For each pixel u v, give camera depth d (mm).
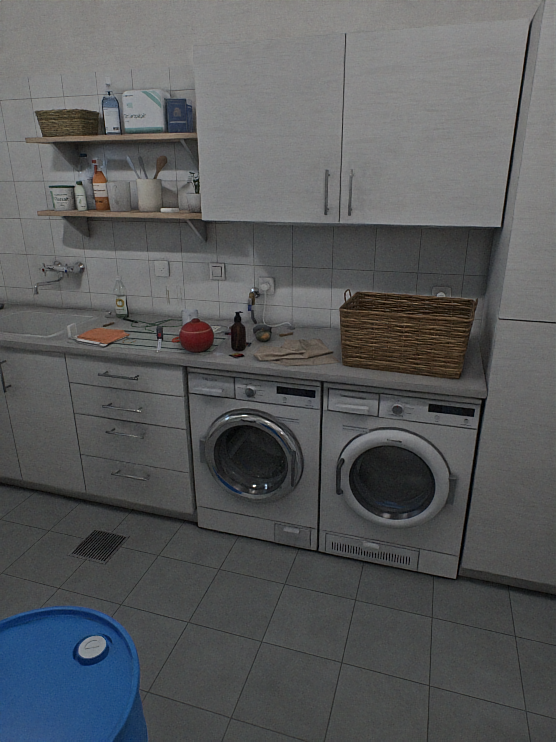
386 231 2353
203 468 2386
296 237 2485
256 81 1976
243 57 1962
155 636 1938
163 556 2345
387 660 1838
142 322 2716
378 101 1875
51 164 2747
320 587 2164
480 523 2039
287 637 1931
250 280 2629
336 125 1944
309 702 1693
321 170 2014
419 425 2000
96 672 1063
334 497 2226
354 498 2149
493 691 1726
